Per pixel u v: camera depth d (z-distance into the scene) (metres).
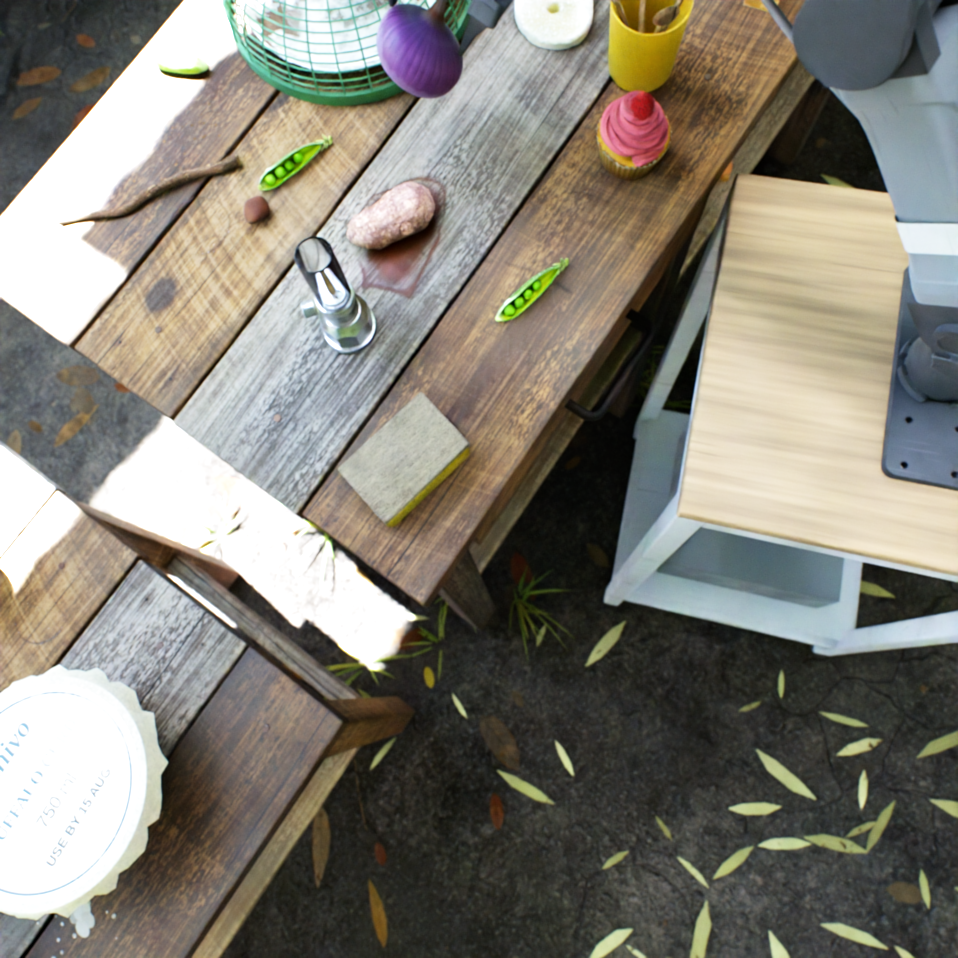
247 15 0.754
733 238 0.786
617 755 1.437
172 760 0.773
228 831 0.754
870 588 1.473
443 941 1.388
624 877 1.390
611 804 1.419
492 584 1.528
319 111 0.797
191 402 0.732
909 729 1.413
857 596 1.343
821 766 1.409
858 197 0.786
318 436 0.715
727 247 0.784
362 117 0.791
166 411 0.732
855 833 1.379
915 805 1.384
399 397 0.718
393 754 1.467
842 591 1.331
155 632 0.805
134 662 0.799
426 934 1.393
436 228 0.756
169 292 0.761
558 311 0.726
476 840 1.422
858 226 0.778
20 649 0.811
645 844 1.400
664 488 1.394
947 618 0.988
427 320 0.734
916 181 0.543
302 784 0.760
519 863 1.408
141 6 1.920
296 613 1.544
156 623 0.807
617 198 0.749
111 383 1.692
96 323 0.759
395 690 1.494
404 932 1.396
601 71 0.783
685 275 1.652
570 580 1.518
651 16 0.764
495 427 0.704
